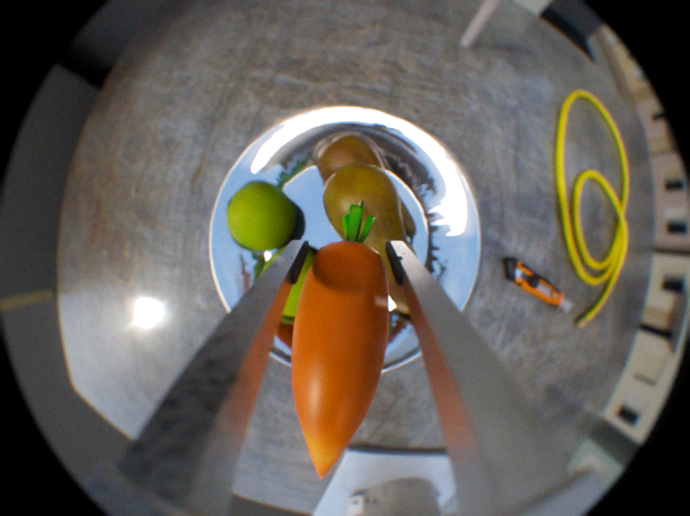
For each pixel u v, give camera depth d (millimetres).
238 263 245
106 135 242
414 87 250
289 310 206
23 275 544
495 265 267
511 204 262
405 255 94
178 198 255
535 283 245
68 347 266
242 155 224
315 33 241
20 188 417
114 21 389
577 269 260
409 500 231
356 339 81
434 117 254
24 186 451
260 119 250
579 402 294
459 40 243
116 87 233
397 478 272
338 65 247
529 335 275
